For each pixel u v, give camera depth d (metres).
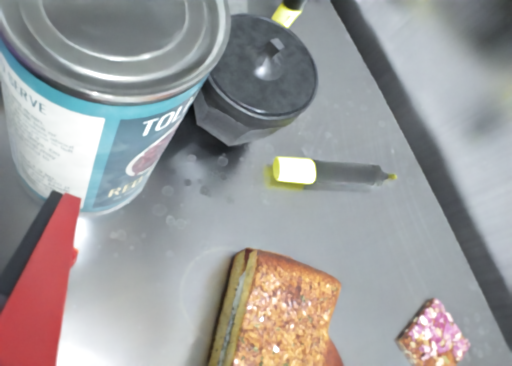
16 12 0.172
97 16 0.185
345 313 0.367
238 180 0.373
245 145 0.388
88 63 0.176
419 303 0.400
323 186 0.405
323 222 0.391
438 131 0.457
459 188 0.454
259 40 0.326
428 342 0.380
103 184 0.262
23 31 0.170
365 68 0.485
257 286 0.292
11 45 0.162
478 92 0.407
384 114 0.470
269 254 0.304
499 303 0.445
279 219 0.375
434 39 0.431
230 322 0.296
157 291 0.315
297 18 0.472
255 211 0.369
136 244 0.322
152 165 0.286
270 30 0.336
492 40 0.382
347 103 0.454
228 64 0.309
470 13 0.392
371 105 0.467
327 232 0.389
